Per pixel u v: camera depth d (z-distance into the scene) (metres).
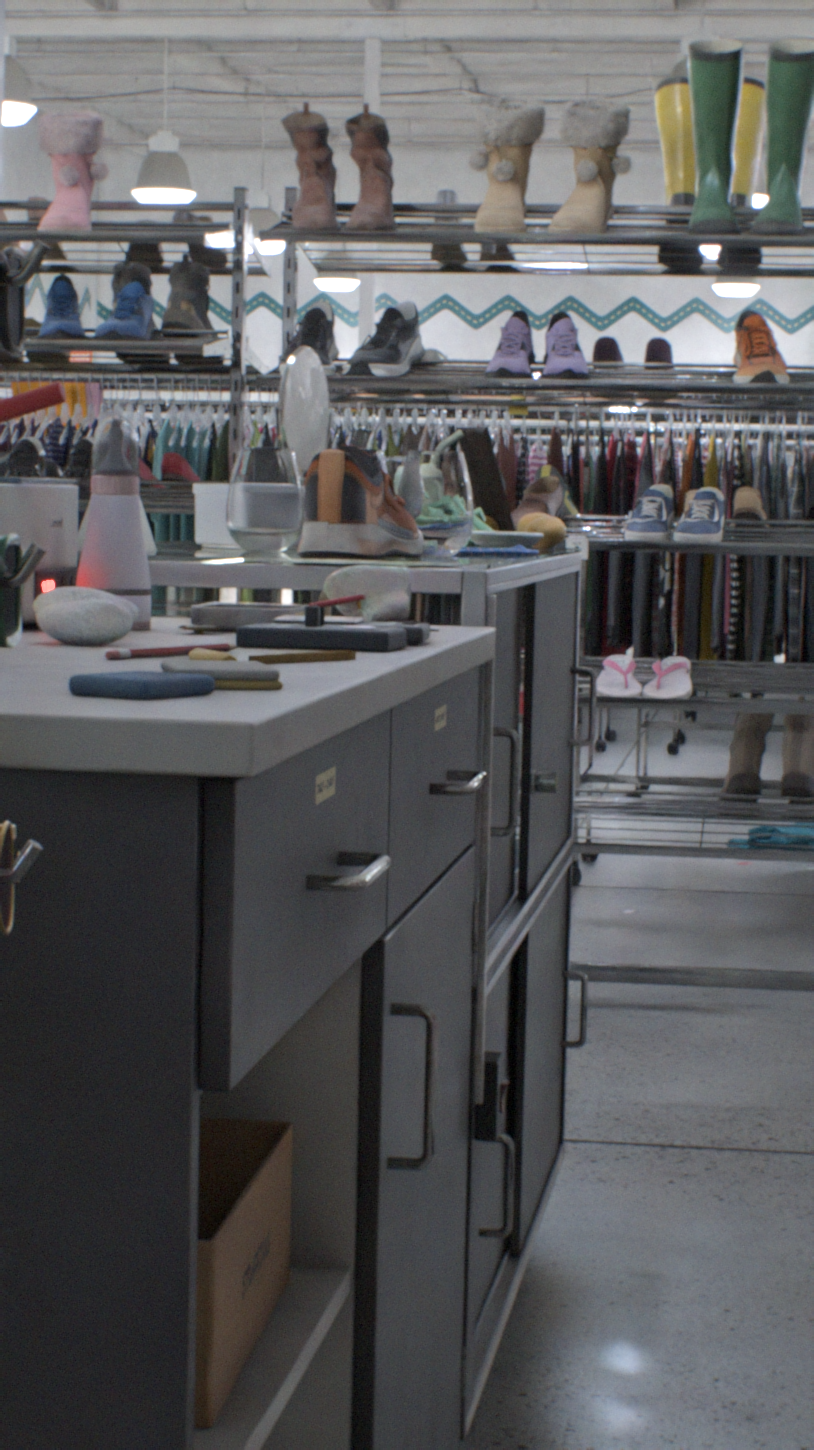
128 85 31.110
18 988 1.498
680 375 5.592
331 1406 2.104
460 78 26.803
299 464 3.736
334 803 1.816
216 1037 1.497
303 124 5.602
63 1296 1.508
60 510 2.440
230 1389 1.790
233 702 1.590
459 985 2.574
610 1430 3.083
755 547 5.325
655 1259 3.795
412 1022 2.248
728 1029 5.497
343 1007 2.079
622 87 29.890
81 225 5.522
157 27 24.049
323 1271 2.083
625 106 5.442
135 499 2.420
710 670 5.772
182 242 5.444
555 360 5.401
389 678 1.950
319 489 2.692
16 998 1.499
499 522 3.782
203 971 1.495
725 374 5.578
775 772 10.962
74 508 2.488
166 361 6.087
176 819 1.478
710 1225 3.983
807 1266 3.776
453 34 23.699
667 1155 4.410
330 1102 2.086
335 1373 2.101
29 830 1.490
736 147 5.761
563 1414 3.135
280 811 1.621
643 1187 4.198
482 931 2.702
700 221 5.321
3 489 2.332
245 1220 1.831
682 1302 3.591
